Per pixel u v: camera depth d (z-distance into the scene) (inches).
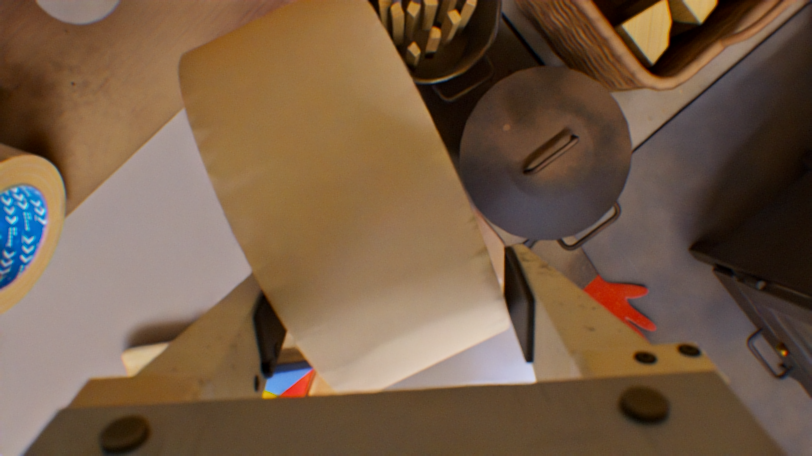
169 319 18.06
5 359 18.18
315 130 5.10
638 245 47.20
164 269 17.82
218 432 2.99
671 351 3.87
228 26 16.83
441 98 38.85
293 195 5.06
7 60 16.88
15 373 18.25
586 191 35.88
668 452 2.68
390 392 3.21
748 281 36.04
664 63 39.04
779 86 45.44
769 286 34.77
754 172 46.44
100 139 17.26
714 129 45.88
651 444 2.73
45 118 17.15
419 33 44.81
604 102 35.46
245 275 17.88
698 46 36.41
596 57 37.92
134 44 16.87
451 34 40.21
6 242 16.63
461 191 5.16
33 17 16.71
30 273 16.70
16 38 16.79
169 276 17.85
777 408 49.53
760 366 48.93
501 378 18.50
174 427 3.04
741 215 46.95
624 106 45.97
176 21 16.79
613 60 35.84
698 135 45.94
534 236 36.76
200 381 3.91
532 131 35.08
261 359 5.44
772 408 49.52
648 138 46.16
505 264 6.35
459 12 44.62
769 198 46.78
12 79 16.96
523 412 3.00
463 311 5.80
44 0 16.57
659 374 3.22
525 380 18.52
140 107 17.14
